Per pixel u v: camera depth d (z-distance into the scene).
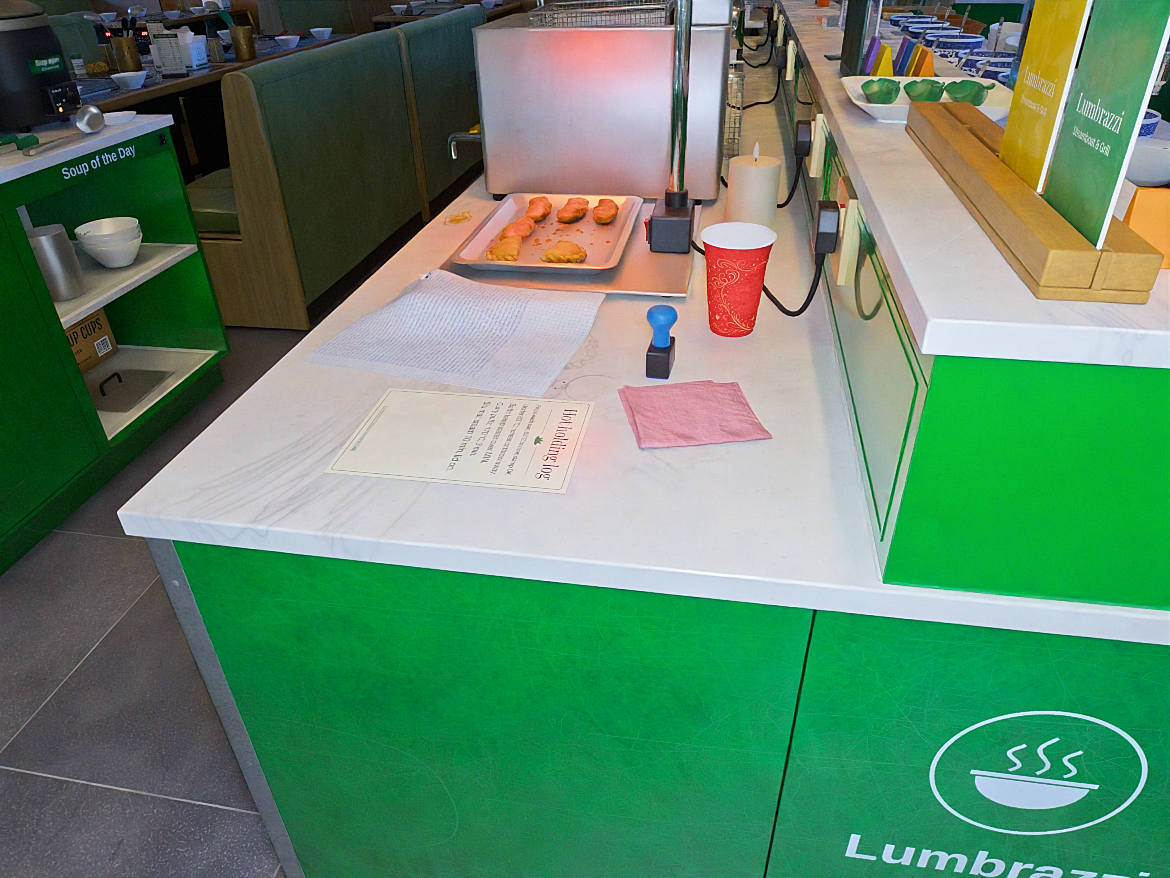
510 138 1.276
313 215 2.866
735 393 0.764
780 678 0.610
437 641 0.657
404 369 0.827
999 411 0.460
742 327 0.867
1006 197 0.520
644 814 0.736
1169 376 0.431
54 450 1.862
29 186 1.737
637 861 0.781
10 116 1.941
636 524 0.604
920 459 0.486
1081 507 0.483
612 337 0.883
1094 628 0.523
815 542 0.581
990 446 0.473
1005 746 0.607
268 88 2.528
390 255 3.552
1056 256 0.436
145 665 1.559
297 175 2.735
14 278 1.719
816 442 0.694
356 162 3.161
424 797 0.787
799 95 1.572
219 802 1.304
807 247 1.117
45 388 1.823
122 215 2.312
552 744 0.704
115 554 1.847
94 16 3.403
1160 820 0.621
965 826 0.665
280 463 0.686
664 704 0.649
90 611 1.689
